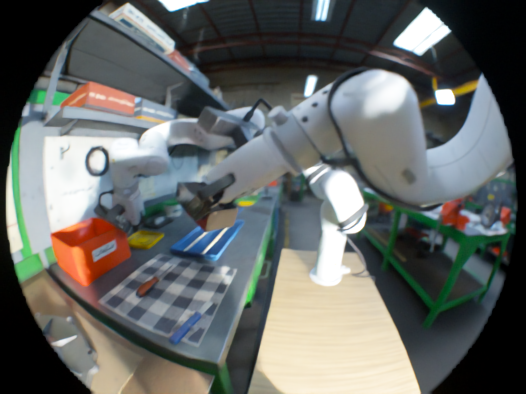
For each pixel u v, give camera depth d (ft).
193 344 0.753
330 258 1.963
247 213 3.422
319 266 2.067
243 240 2.225
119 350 0.545
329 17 4.436
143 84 2.574
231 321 0.972
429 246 5.667
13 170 0.480
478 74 4.748
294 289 1.938
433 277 3.892
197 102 4.189
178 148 3.574
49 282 0.733
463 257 2.232
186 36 10.386
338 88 0.472
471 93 8.097
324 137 0.607
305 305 1.663
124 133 2.143
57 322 0.432
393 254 5.859
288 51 13.745
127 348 0.590
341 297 1.737
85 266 0.964
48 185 0.951
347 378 0.776
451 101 5.415
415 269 4.592
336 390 0.695
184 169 3.920
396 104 0.282
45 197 0.965
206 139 1.337
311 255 2.753
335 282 1.982
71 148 1.206
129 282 1.166
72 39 0.560
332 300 1.705
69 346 0.348
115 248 1.348
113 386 0.312
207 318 0.971
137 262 1.487
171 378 0.506
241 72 16.850
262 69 16.511
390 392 0.521
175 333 0.772
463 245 2.241
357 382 0.716
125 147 1.043
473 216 3.424
